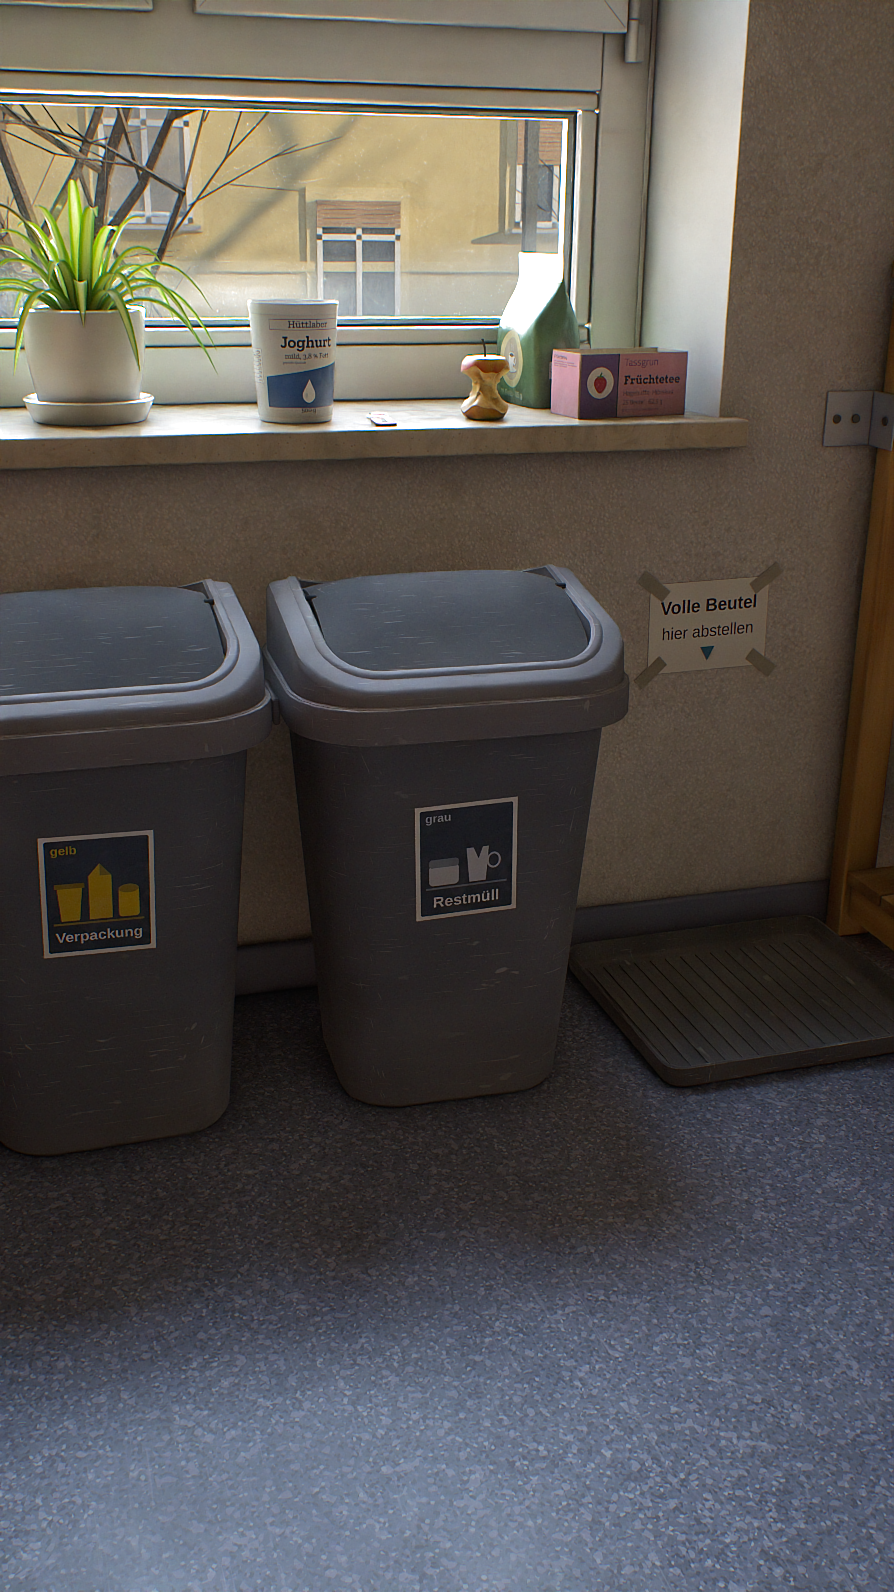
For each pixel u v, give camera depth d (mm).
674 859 1861
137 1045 1419
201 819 1345
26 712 1255
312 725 1343
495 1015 1510
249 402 1759
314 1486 1072
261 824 1693
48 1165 1432
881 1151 1469
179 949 1390
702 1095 1560
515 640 1410
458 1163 1442
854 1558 1019
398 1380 1171
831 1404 1152
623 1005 1725
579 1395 1158
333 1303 1253
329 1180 1414
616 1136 1488
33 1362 1185
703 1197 1396
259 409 1598
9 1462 1089
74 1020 1388
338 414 1664
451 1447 1107
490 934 1469
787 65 1569
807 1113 1530
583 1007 1733
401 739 1336
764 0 1540
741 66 1563
